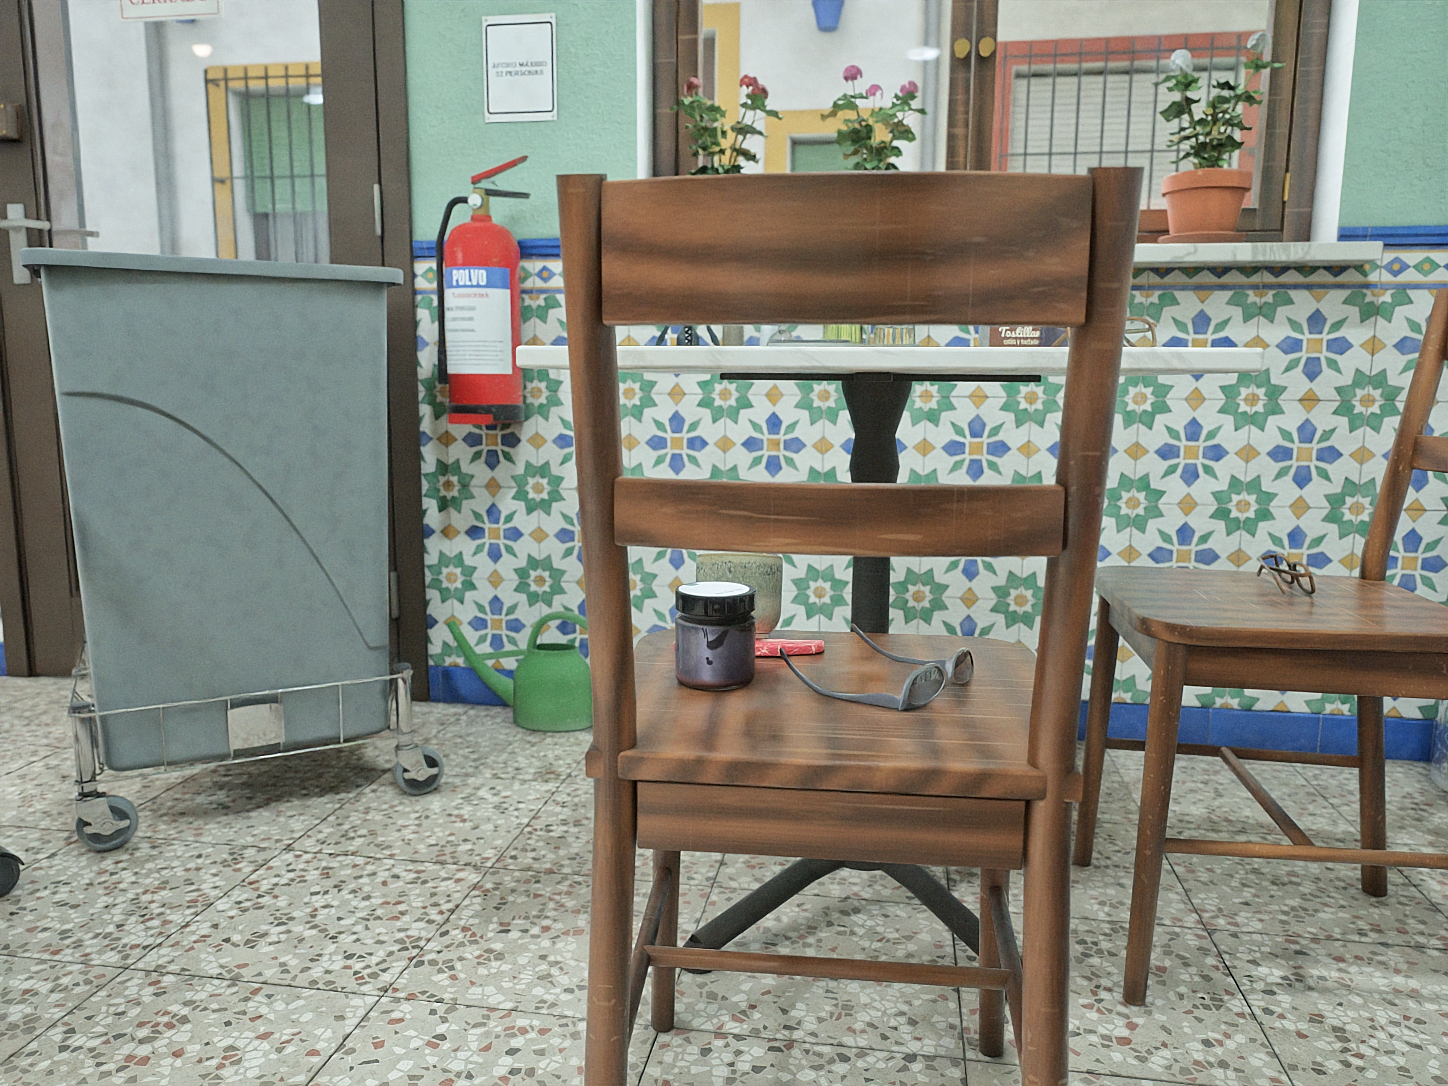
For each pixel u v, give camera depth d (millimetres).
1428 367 1353
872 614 1351
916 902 1440
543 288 2147
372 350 1652
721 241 606
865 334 2056
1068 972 716
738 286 607
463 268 1993
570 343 654
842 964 926
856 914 1407
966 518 643
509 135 2111
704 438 2139
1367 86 1851
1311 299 1917
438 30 2103
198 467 1558
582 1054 1110
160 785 1832
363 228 2187
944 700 855
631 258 623
